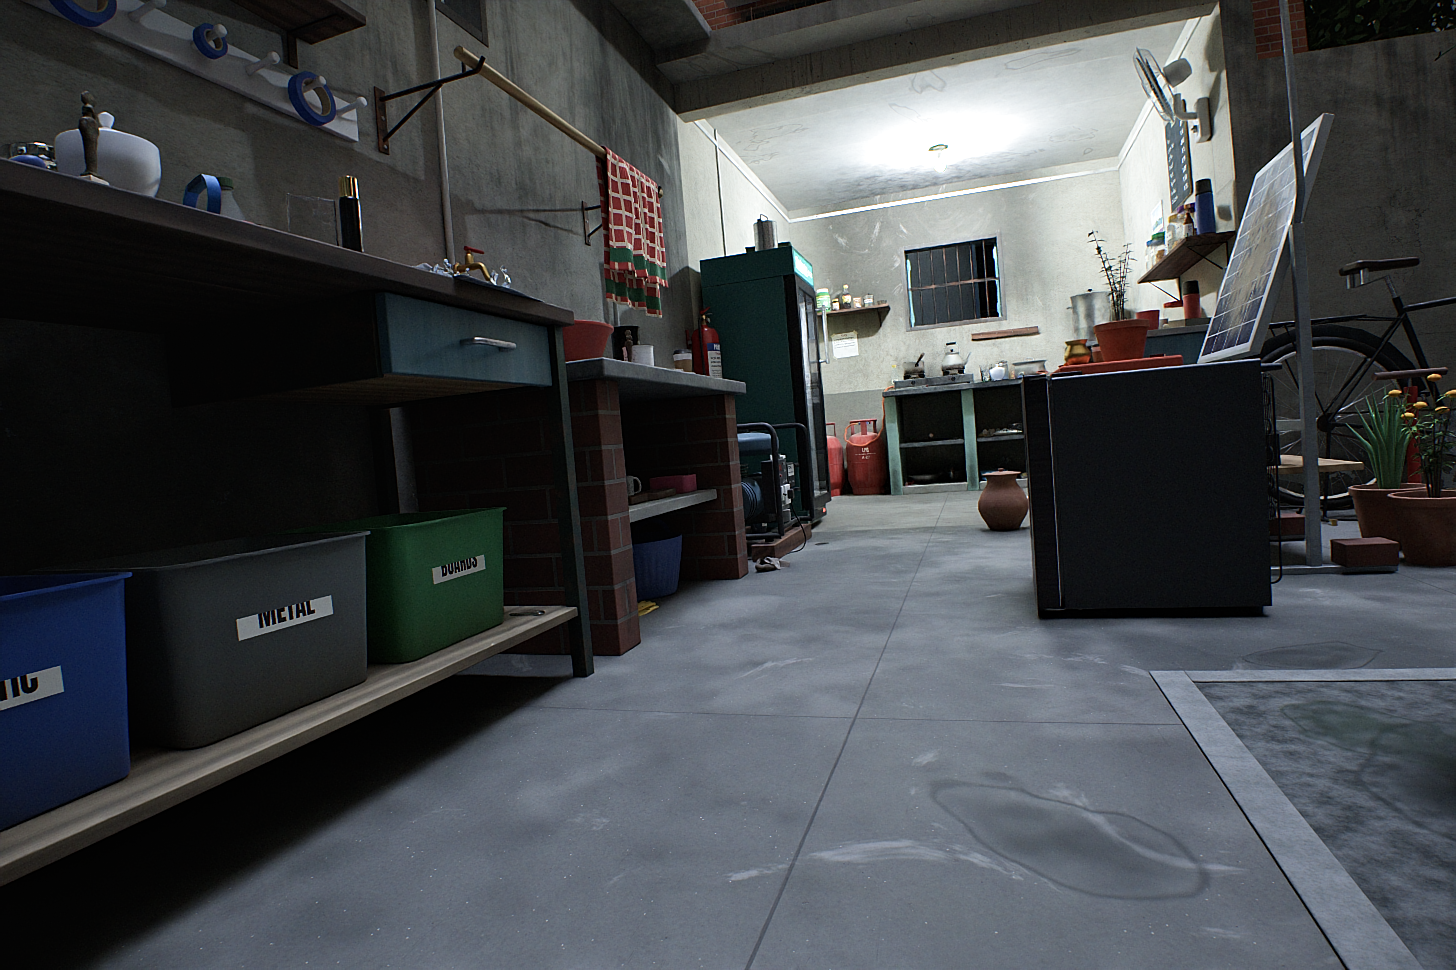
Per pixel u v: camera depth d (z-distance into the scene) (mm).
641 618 2270
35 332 1179
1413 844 774
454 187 2245
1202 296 3927
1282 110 3215
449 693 1660
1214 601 1727
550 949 753
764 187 5822
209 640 959
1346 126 3142
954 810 968
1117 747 1104
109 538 1273
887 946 716
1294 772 964
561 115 2886
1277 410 3309
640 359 2201
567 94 2940
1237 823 864
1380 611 1642
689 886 848
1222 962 643
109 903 877
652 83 3785
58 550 1195
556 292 2777
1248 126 3261
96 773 823
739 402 4118
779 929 758
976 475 5696
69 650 800
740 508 2854
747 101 3992
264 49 1625
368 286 1183
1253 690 1262
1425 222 3077
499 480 1935
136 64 1351
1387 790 890
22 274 926
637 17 3507
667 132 3941
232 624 990
